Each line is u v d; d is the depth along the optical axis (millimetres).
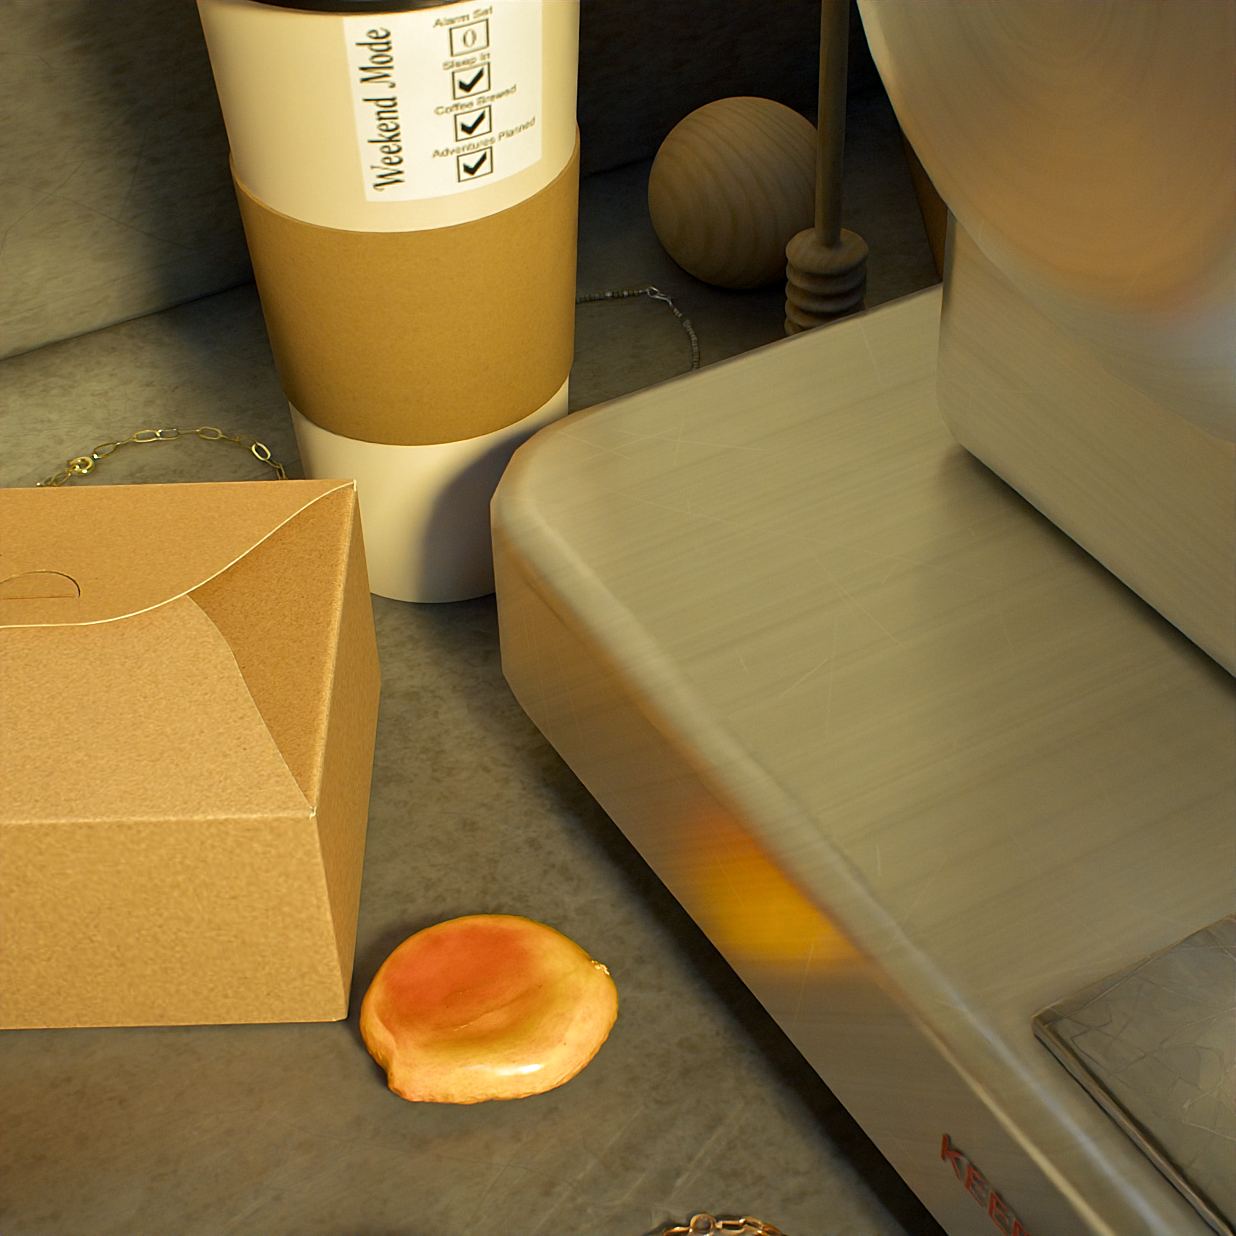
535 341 492
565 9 452
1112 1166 327
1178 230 304
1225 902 363
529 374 496
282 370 504
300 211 462
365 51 432
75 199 592
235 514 467
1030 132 325
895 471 448
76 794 409
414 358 480
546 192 470
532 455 456
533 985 433
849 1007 374
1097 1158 329
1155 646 408
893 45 348
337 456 507
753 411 464
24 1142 421
